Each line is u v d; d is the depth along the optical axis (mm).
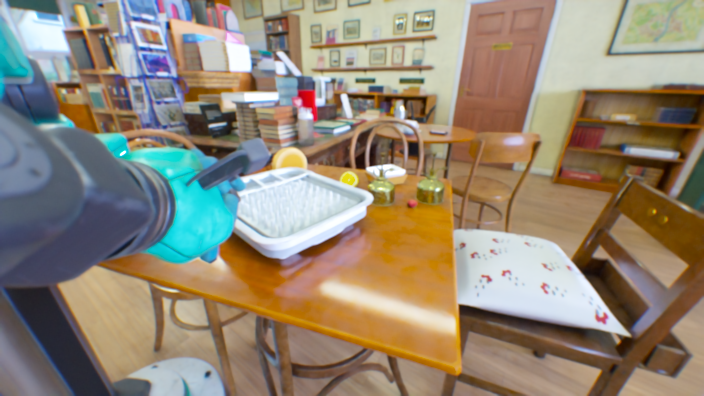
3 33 289
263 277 469
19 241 72
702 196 1681
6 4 5614
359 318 389
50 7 6087
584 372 1050
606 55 2761
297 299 422
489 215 2320
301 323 383
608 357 635
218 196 214
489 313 748
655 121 2577
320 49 4711
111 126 2604
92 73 2399
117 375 1014
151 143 958
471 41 3409
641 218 705
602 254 1799
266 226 543
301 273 480
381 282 461
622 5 2602
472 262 794
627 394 977
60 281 128
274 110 1199
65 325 651
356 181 847
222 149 1418
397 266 502
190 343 1142
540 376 1033
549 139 3273
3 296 506
